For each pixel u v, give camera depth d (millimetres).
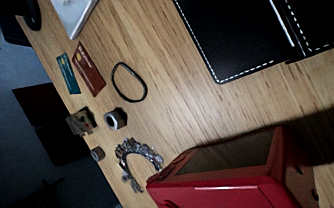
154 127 193
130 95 200
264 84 104
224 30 97
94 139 337
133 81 186
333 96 86
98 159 321
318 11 65
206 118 142
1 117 1385
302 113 97
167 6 126
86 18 195
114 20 169
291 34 69
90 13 190
